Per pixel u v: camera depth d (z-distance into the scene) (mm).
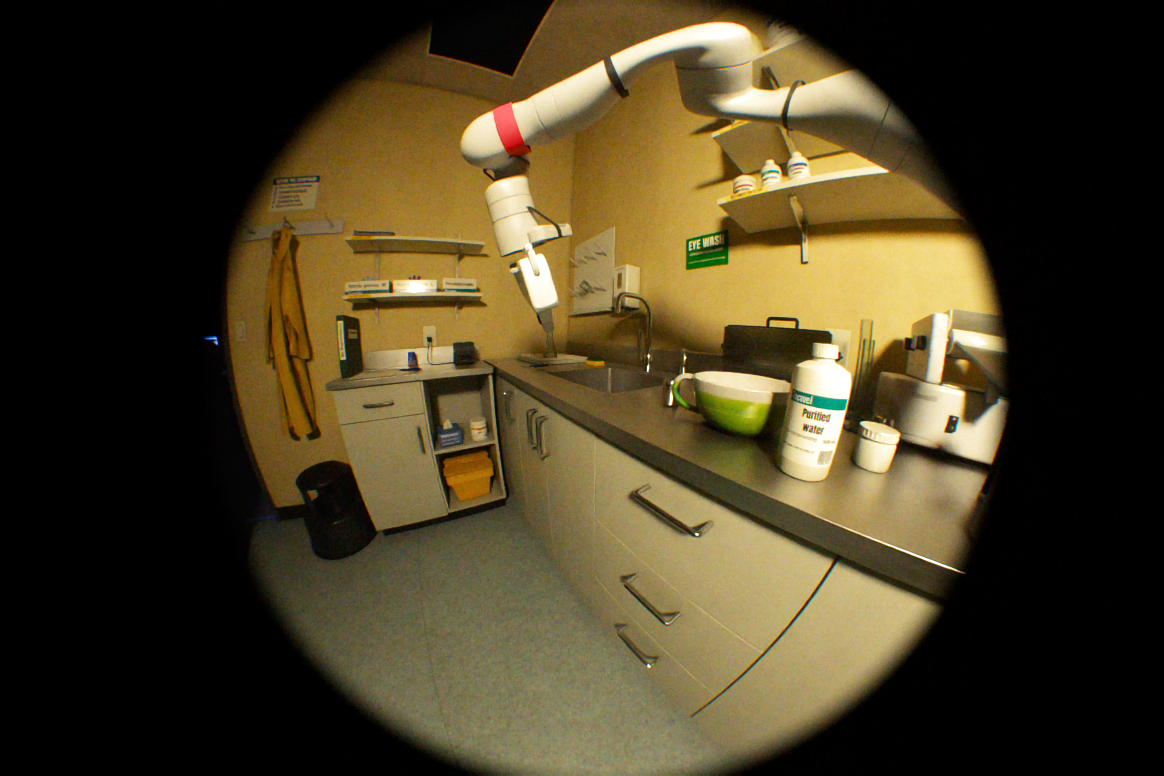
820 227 515
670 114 811
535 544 1118
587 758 261
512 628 662
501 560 986
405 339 1173
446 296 1127
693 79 146
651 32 571
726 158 689
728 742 222
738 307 802
